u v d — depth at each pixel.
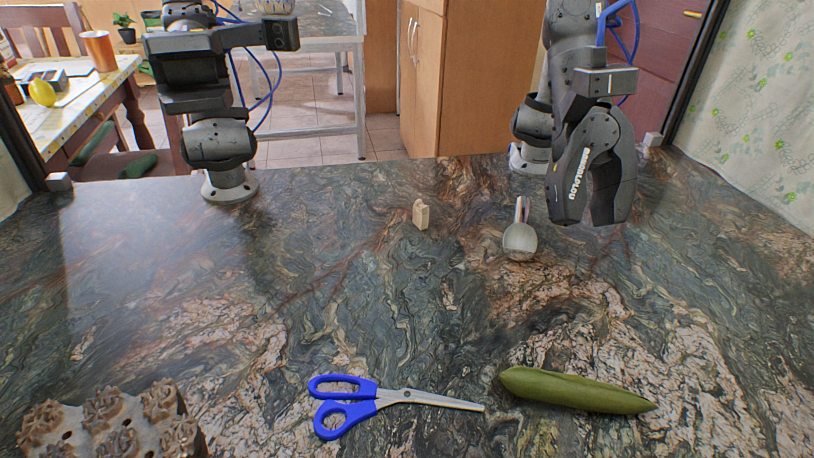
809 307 0.627
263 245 0.717
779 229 0.782
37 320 0.580
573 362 0.542
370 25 2.899
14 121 0.757
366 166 0.942
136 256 0.689
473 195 0.855
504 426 0.473
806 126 0.762
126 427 0.396
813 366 0.544
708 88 0.948
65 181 0.836
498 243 0.733
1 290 0.623
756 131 0.847
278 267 0.674
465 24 1.686
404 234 0.748
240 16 2.550
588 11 0.483
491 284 0.653
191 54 0.466
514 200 0.843
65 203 0.805
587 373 0.530
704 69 0.956
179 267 0.670
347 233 0.748
